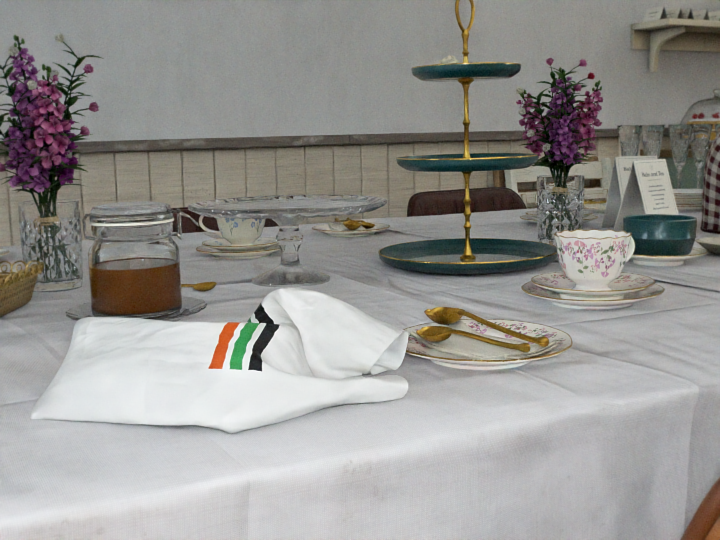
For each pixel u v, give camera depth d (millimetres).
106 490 521
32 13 2362
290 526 570
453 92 2964
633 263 1333
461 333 796
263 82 2670
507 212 2176
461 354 788
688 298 1058
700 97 3457
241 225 1480
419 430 614
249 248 1470
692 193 2068
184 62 2558
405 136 2821
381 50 2828
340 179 2774
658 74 3347
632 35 3252
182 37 2546
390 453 587
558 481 665
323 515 578
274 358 652
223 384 617
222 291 1183
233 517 548
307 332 744
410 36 2866
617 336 878
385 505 596
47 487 525
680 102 3414
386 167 2839
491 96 3031
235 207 1555
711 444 731
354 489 582
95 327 695
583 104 1579
